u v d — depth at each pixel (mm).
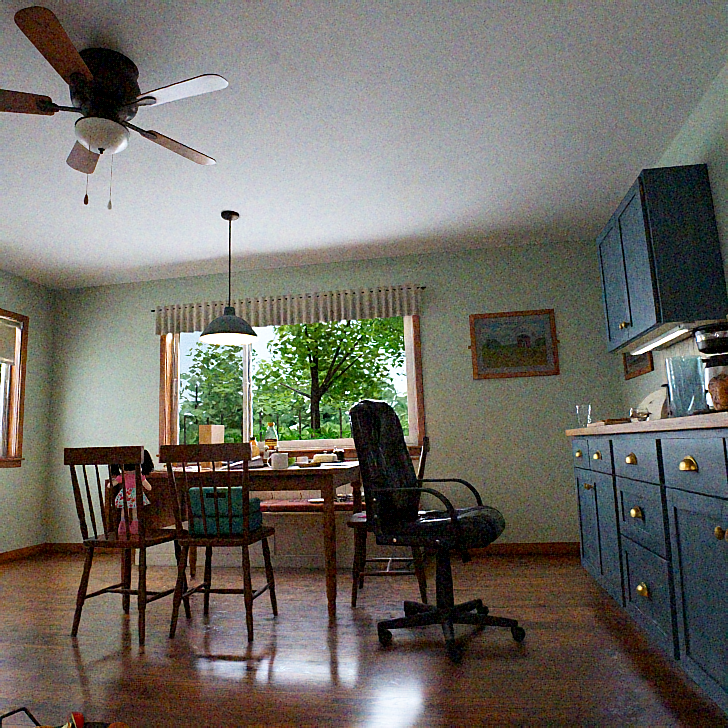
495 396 4319
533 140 2877
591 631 2383
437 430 4361
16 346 4699
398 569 3788
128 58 2138
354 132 2755
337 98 2472
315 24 2016
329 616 2780
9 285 4599
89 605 3069
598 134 2829
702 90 2457
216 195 3384
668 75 2351
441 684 1929
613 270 3137
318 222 3864
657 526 1903
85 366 4998
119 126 2100
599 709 1677
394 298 4511
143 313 4968
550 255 4399
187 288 4925
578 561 3769
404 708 1759
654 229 2529
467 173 3223
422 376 4443
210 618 2797
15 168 2926
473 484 4254
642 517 2064
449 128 2746
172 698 1874
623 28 2066
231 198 3434
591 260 4336
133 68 2176
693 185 2525
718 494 1407
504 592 3090
